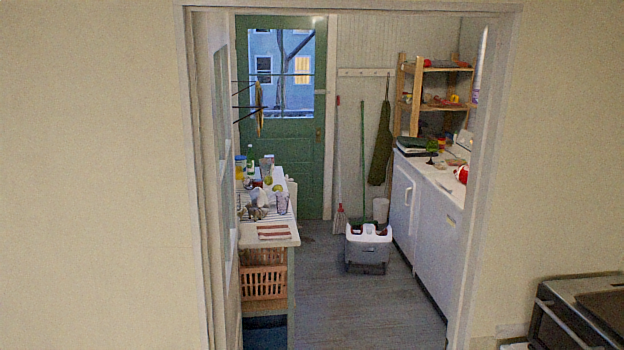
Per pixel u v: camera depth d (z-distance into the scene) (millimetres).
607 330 1072
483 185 1297
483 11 1106
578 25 1154
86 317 1222
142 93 1052
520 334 1461
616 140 1284
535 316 1285
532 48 1156
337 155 4586
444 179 3270
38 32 978
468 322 1425
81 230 1139
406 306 3367
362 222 4485
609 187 1334
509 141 1235
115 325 1243
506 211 1308
